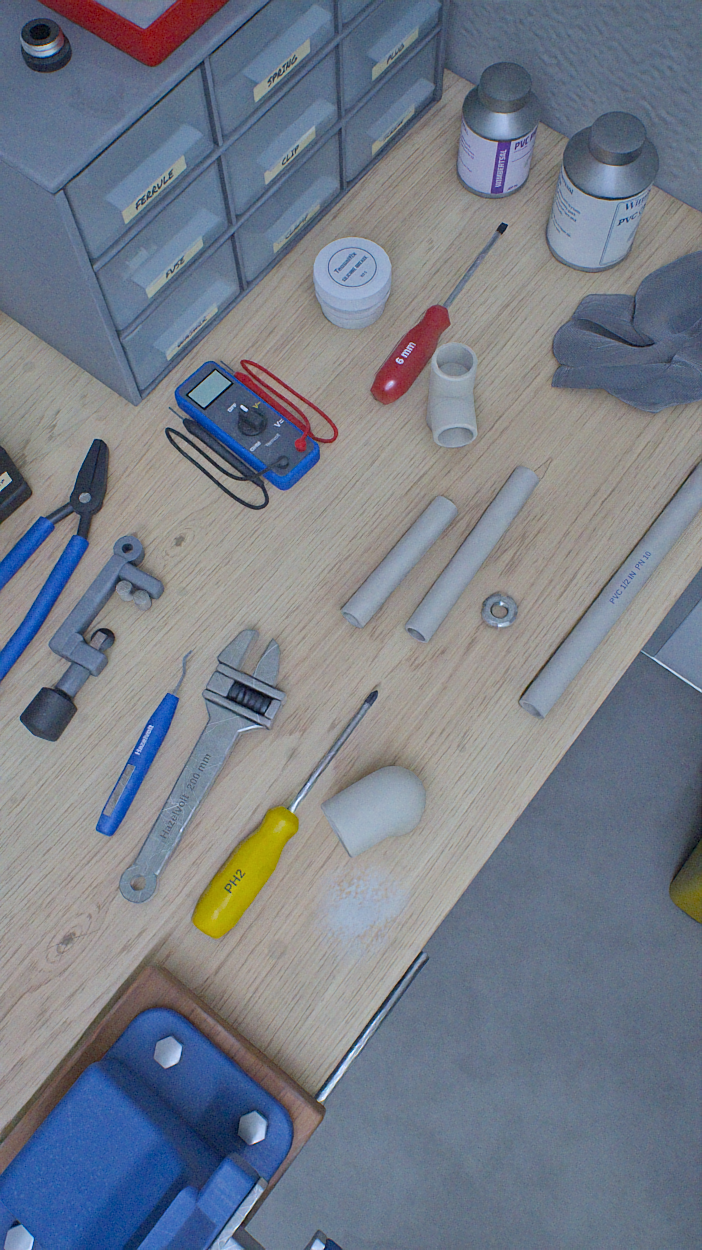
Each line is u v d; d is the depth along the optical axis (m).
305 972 0.684
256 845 0.688
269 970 0.685
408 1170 1.409
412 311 0.867
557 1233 1.381
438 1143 1.421
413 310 0.867
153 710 0.748
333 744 0.723
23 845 0.715
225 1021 0.665
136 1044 0.610
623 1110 1.432
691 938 1.510
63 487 0.813
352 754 0.735
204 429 0.830
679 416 0.828
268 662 0.746
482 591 0.777
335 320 0.855
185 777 0.720
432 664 0.758
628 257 0.883
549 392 0.837
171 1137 0.536
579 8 0.830
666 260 0.882
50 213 0.642
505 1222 1.386
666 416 0.828
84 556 0.792
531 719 0.742
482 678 0.753
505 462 0.815
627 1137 1.420
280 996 0.679
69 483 0.814
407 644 0.763
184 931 0.694
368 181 0.916
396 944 0.689
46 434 0.830
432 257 0.886
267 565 0.787
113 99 0.635
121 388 0.822
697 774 1.595
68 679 0.739
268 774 0.731
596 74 0.868
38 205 0.645
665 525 0.771
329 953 0.688
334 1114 1.435
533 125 0.848
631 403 0.816
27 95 0.637
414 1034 1.470
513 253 0.886
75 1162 0.534
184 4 0.630
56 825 0.720
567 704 0.746
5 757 0.737
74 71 0.644
